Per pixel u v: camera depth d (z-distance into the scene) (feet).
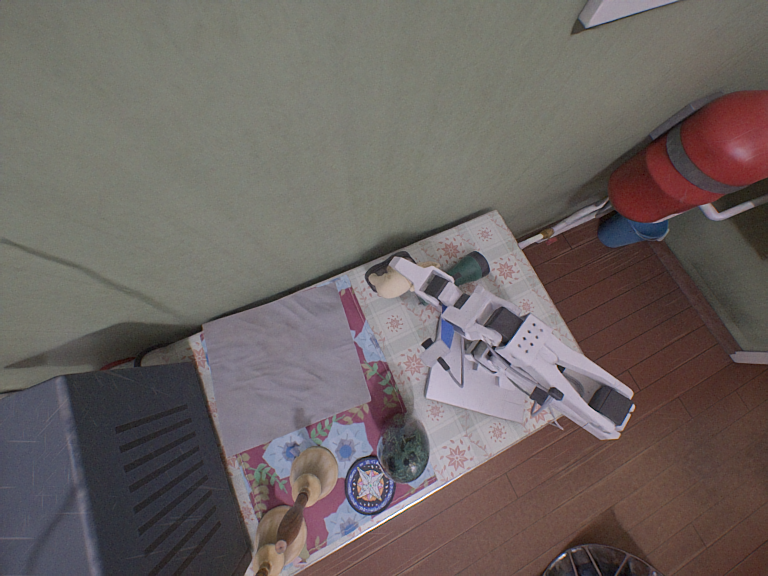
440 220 1.735
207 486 1.170
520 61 0.737
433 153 0.973
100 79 0.400
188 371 1.358
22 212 0.531
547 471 3.716
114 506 0.807
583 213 3.256
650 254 4.662
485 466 3.677
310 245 1.239
